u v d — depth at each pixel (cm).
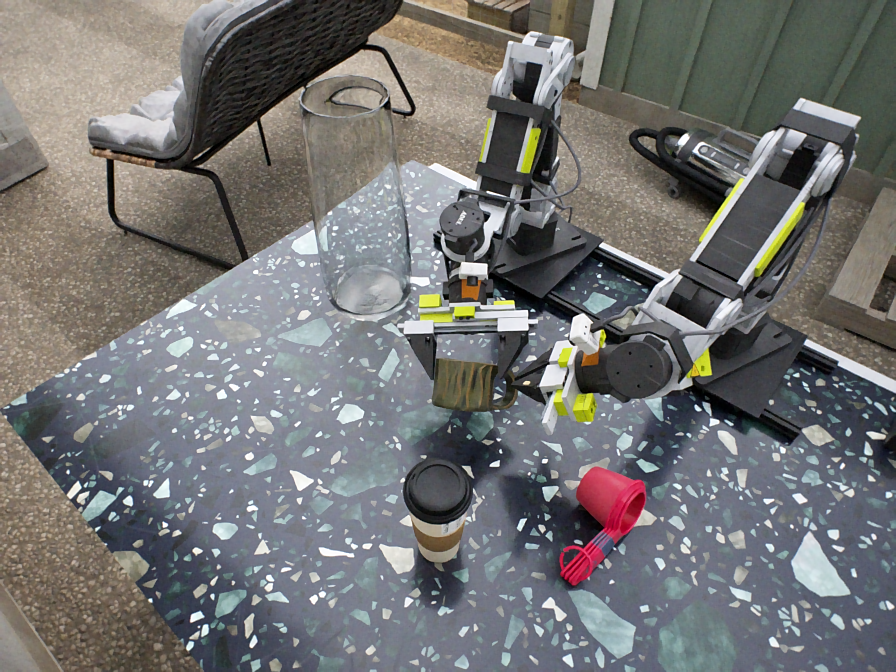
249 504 84.9
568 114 307.0
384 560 79.4
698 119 277.9
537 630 73.5
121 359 103.1
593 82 300.0
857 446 90.9
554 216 113.4
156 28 383.6
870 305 212.9
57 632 141.1
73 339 203.4
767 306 64.8
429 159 278.8
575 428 93.2
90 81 333.6
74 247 236.4
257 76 188.8
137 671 135.5
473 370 80.2
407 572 78.3
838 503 84.7
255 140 290.9
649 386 61.0
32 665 121.2
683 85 273.0
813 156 67.6
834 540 81.1
